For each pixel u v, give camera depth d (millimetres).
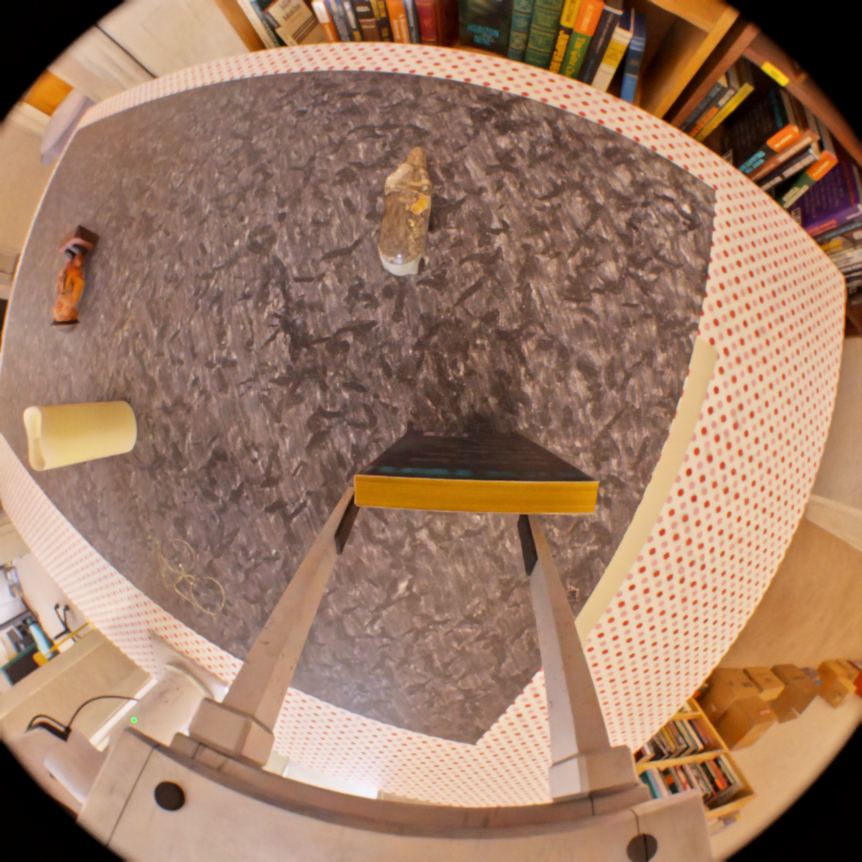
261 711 57
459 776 377
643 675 325
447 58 255
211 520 349
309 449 325
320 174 291
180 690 354
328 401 318
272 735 59
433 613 335
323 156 287
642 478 297
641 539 305
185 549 361
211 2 459
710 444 286
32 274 355
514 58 341
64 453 234
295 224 300
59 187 326
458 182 280
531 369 297
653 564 307
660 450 292
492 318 295
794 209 339
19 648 1664
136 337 334
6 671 743
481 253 288
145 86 284
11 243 824
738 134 298
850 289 337
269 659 69
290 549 342
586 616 320
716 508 292
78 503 386
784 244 237
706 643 311
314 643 356
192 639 387
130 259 324
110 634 428
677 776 573
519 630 329
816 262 229
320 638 354
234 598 361
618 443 296
